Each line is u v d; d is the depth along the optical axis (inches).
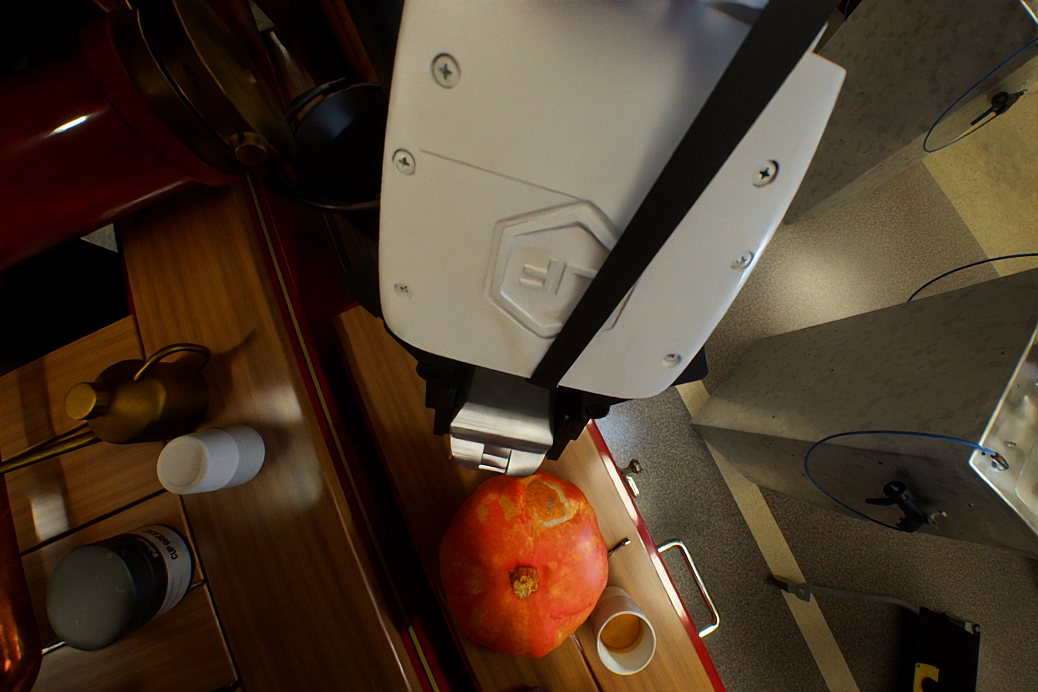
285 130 15.17
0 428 13.12
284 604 12.33
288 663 11.91
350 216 20.31
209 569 12.45
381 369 17.08
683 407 48.79
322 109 20.03
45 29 16.63
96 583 10.10
